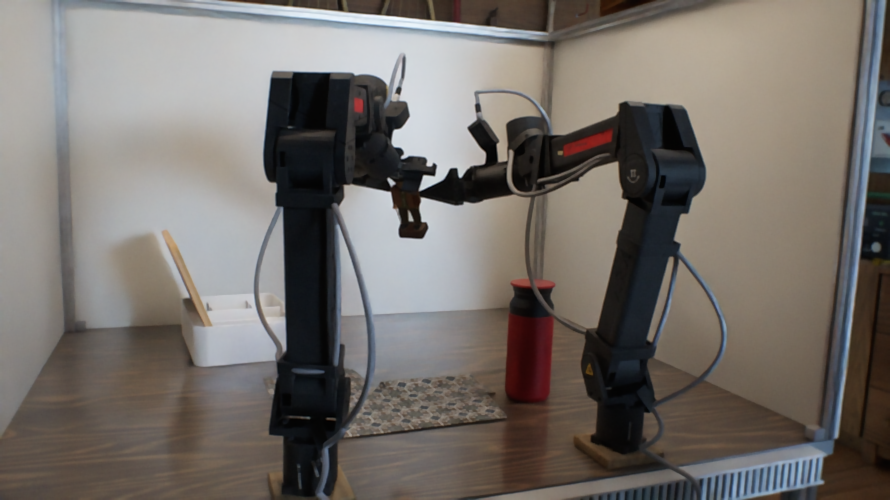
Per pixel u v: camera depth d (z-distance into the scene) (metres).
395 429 0.989
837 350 0.979
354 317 1.659
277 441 0.940
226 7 1.465
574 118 1.657
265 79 1.531
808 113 1.037
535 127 1.118
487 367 1.300
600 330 0.921
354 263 0.656
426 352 1.386
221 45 1.490
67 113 1.401
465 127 1.707
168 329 1.494
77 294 1.459
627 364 0.912
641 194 0.815
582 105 1.623
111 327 1.492
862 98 0.931
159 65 1.454
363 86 0.914
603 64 1.539
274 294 1.602
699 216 1.263
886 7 3.169
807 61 1.036
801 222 1.053
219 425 0.987
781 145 1.086
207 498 0.779
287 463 0.767
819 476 0.959
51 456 0.867
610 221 1.526
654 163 0.805
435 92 1.668
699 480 0.882
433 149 1.686
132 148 1.458
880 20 0.924
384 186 1.189
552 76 1.746
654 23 1.371
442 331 1.554
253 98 1.528
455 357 1.358
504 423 1.030
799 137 1.053
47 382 1.136
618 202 1.497
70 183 1.426
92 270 1.463
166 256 1.510
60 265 1.412
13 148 1.022
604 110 1.540
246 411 1.043
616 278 0.887
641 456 0.898
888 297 2.770
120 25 1.418
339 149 0.711
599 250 1.569
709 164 1.237
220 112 1.508
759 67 1.124
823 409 1.003
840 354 0.984
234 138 1.526
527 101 1.754
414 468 0.873
